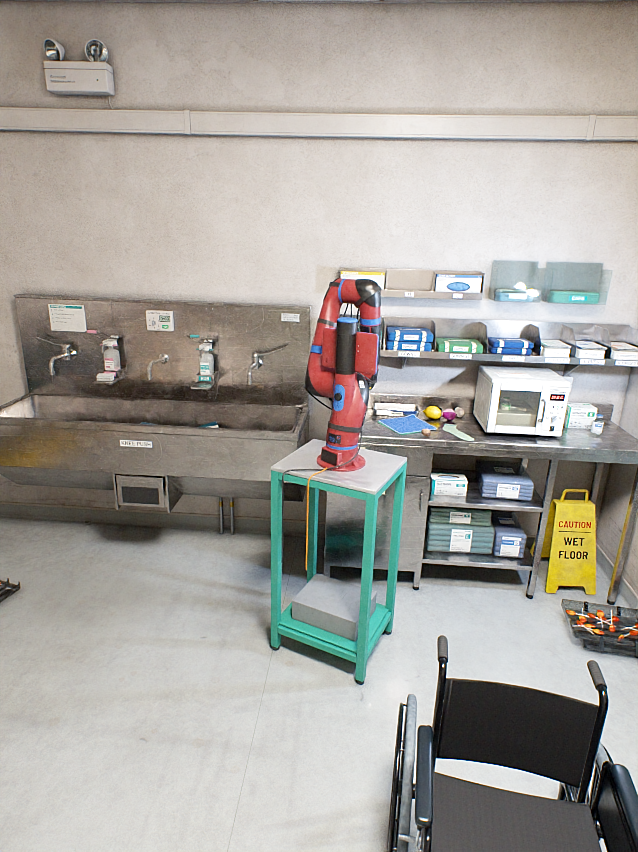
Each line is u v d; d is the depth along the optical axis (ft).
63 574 9.964
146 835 5.678
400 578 10.130
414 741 4.918
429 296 9.450
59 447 9.296
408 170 9.135
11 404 9.979
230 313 9.877
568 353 9.091
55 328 10.233
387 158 9.104
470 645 8.486
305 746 6.709
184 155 9.343
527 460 10.326
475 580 10.141
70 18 8.841
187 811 5.920
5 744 6.641
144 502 9.490
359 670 7.586
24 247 10.063
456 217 9.305
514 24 8.385
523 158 8.944
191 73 8.944
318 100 8.917
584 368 9.938
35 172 9.630
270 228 9.605
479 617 9.132
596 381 9.995
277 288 9.925
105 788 6.143
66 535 11.259
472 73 8.627
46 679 7.612
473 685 4.607
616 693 7.669
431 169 9.103
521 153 8.924
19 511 11.880
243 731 6.888
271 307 9.772
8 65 9.131
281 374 10.163
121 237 9.863
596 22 8.298
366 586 7.135
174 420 10.548
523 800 4.648
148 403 10.479
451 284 9.401
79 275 10.144
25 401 10.370
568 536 9.760
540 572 10.459
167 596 9.429
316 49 8.695
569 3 8.250
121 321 10.088
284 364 10.097
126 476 9.381
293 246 9.670
